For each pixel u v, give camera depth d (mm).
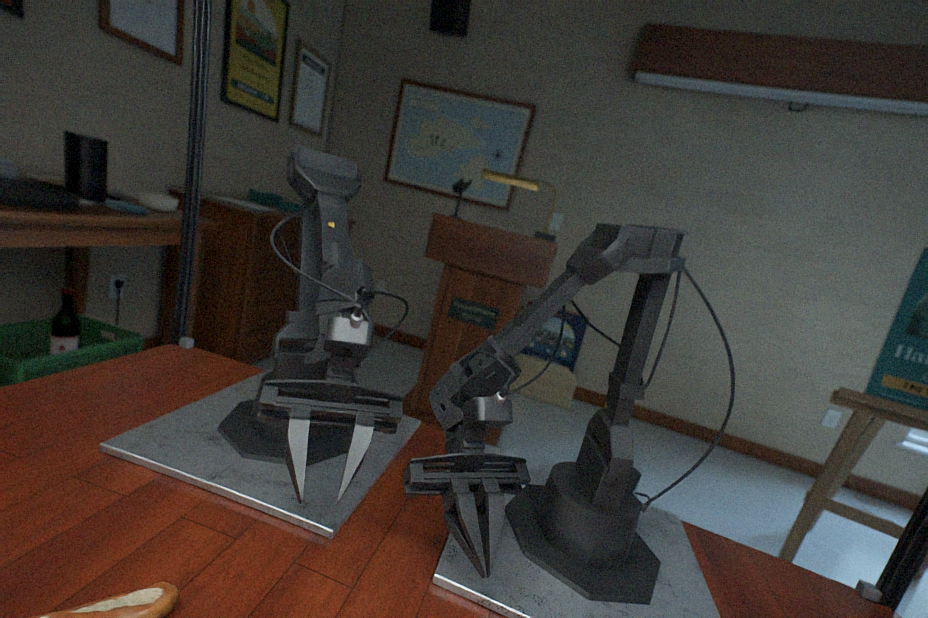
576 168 3107
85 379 811
